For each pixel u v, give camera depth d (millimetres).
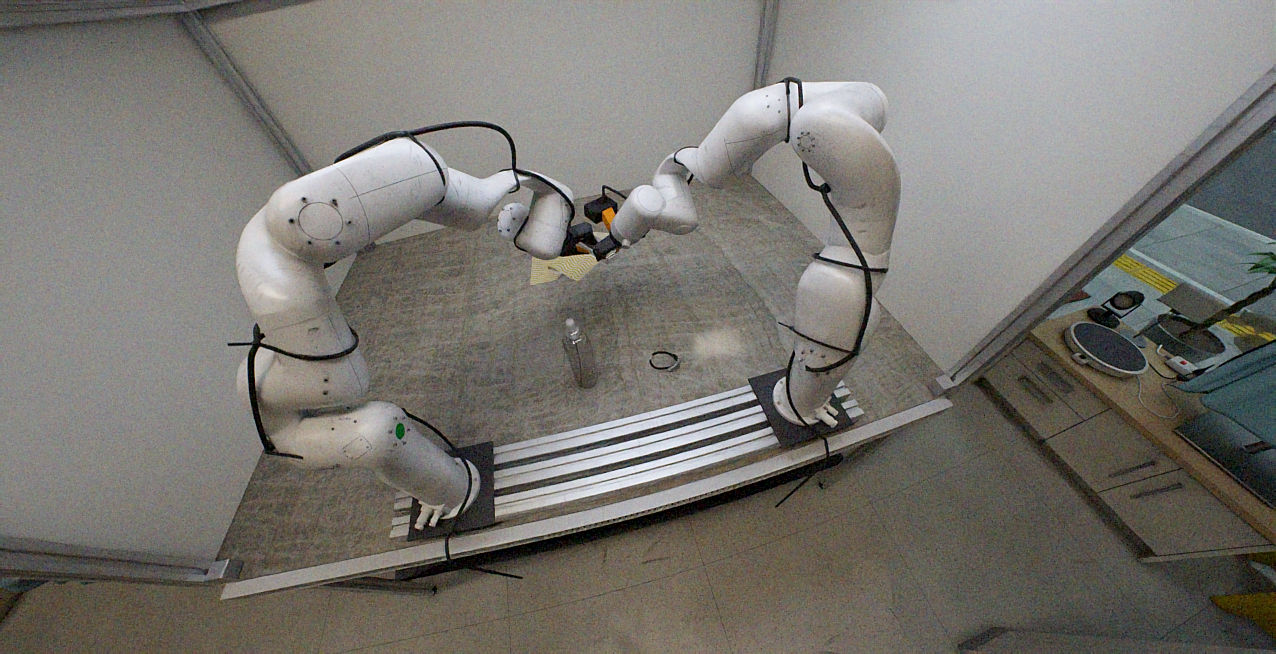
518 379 887
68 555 407
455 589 1267
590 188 1464
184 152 707
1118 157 428
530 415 818
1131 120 406
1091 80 434
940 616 1097
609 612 1205
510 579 1290
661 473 673
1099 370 1216
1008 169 574
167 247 647
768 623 1145
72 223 500
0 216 421
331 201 298
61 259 480
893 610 1127
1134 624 1001
